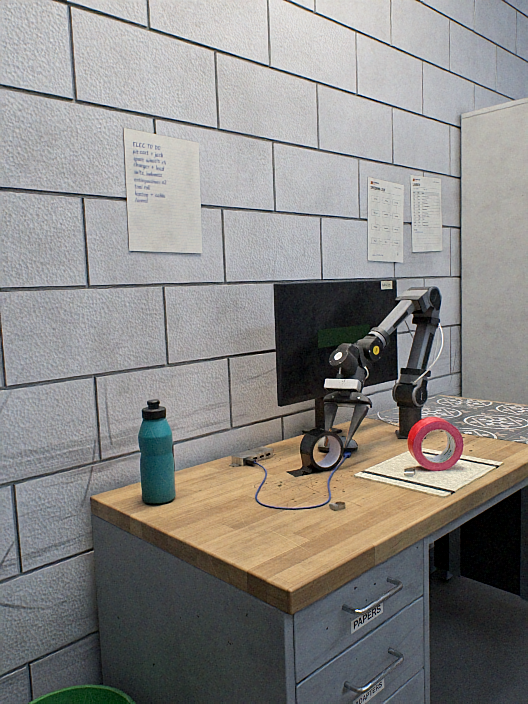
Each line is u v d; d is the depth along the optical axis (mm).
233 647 987
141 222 1409
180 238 1489
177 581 1091
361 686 1037
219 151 1562
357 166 1965
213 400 1593
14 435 1230
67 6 1267
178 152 1471
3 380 1216
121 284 1385
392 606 1092
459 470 1385
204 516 1172
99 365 1355
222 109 1562
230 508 1210
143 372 1437
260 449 1562
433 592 2276
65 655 1335
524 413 1954
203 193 1533
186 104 1482
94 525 1313
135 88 1381
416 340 1730
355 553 986
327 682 970
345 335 1703
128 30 1361
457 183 2419
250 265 1659
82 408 1332
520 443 1606
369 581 1037
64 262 1285
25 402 1242
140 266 1416
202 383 1564
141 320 1425
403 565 1110
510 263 2308
